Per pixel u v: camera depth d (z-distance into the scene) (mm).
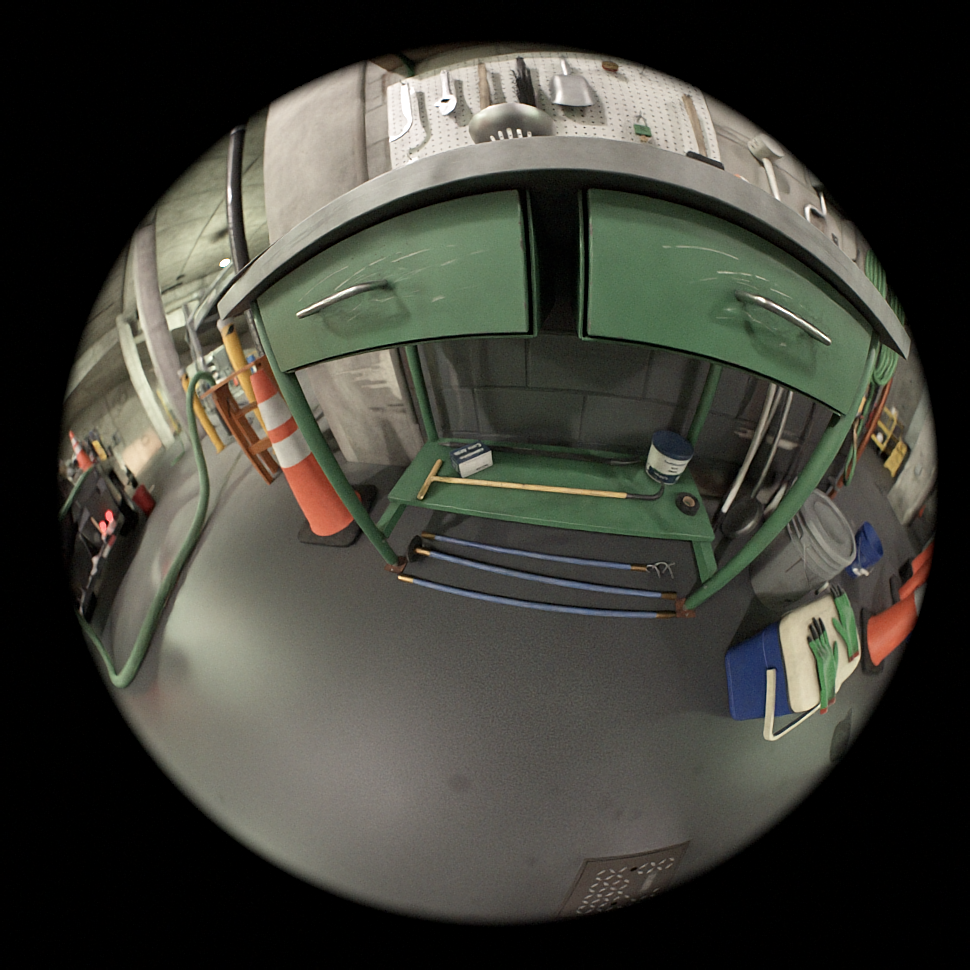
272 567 818
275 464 1364
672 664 499
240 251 732
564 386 807
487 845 180
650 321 182
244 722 316
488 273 189
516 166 94
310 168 256
